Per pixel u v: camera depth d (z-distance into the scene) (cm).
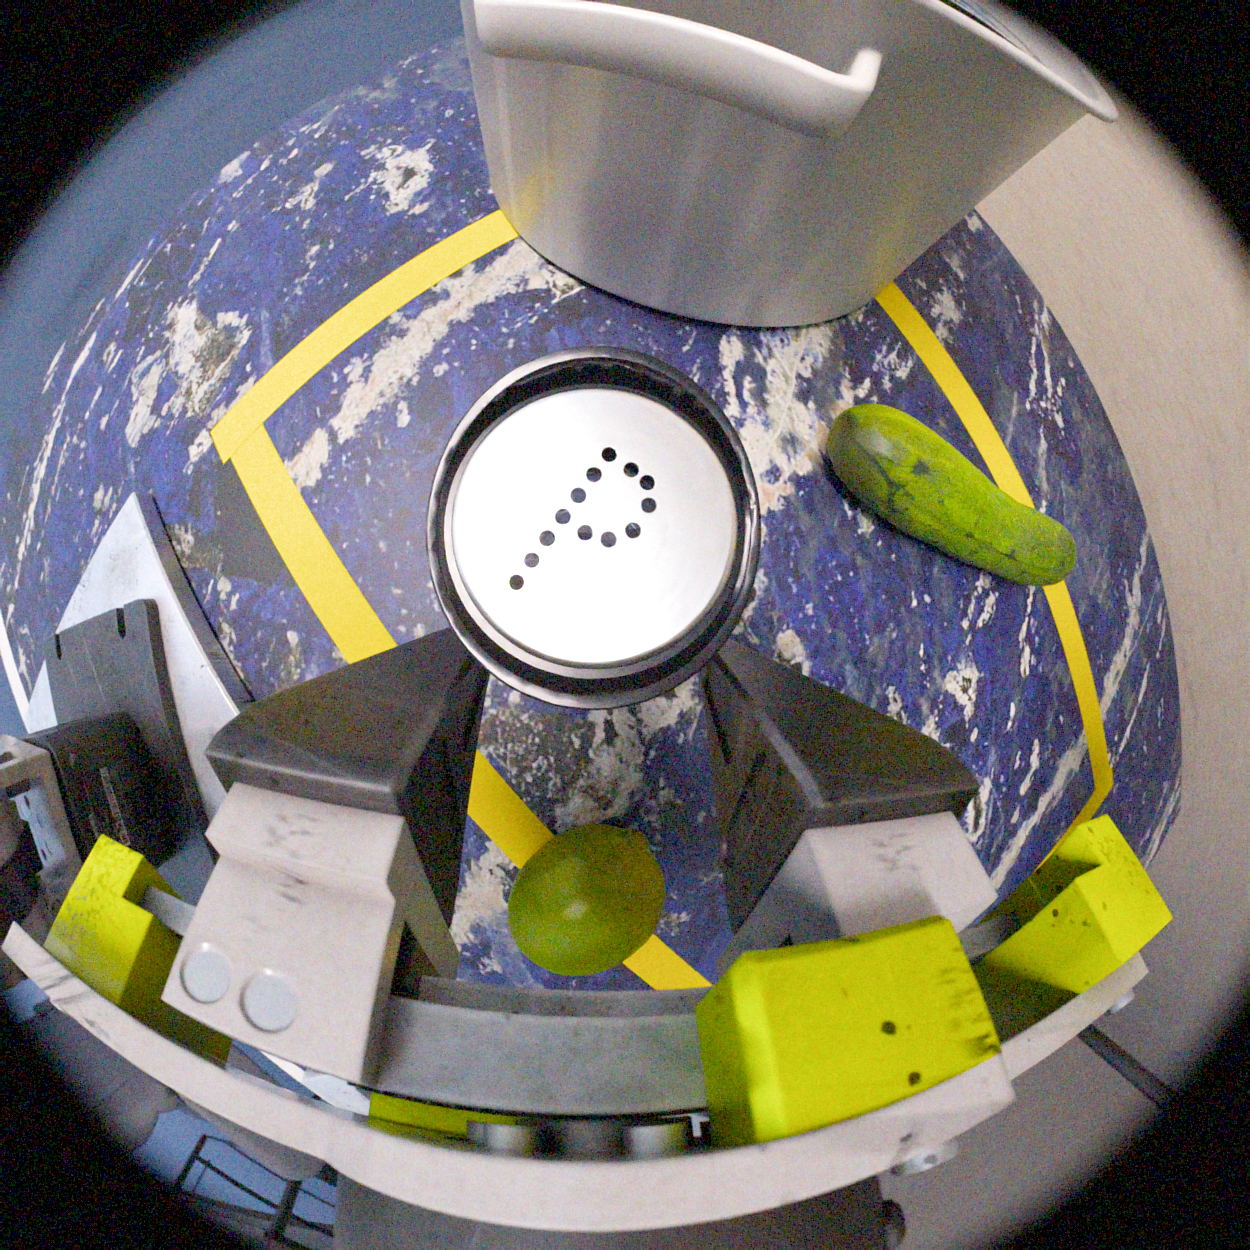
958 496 15.7
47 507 14.9
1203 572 21.8
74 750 10.3
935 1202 54.2
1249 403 10.3
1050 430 21.0
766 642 19.9
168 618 15.5
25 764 7.4
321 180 15.7
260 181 15.0
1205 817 27.0
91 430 15.2
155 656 14.9
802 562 19.8
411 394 17.7
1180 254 9.2
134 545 15.0
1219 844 24.1
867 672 20.5
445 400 17.9
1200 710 26.3
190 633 15.7
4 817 5.5
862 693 20.5
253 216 15.4
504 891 19.6
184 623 15.7
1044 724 22.2
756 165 8.7
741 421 19.1
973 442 20.4
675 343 18.6
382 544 18.1
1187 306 11.5
